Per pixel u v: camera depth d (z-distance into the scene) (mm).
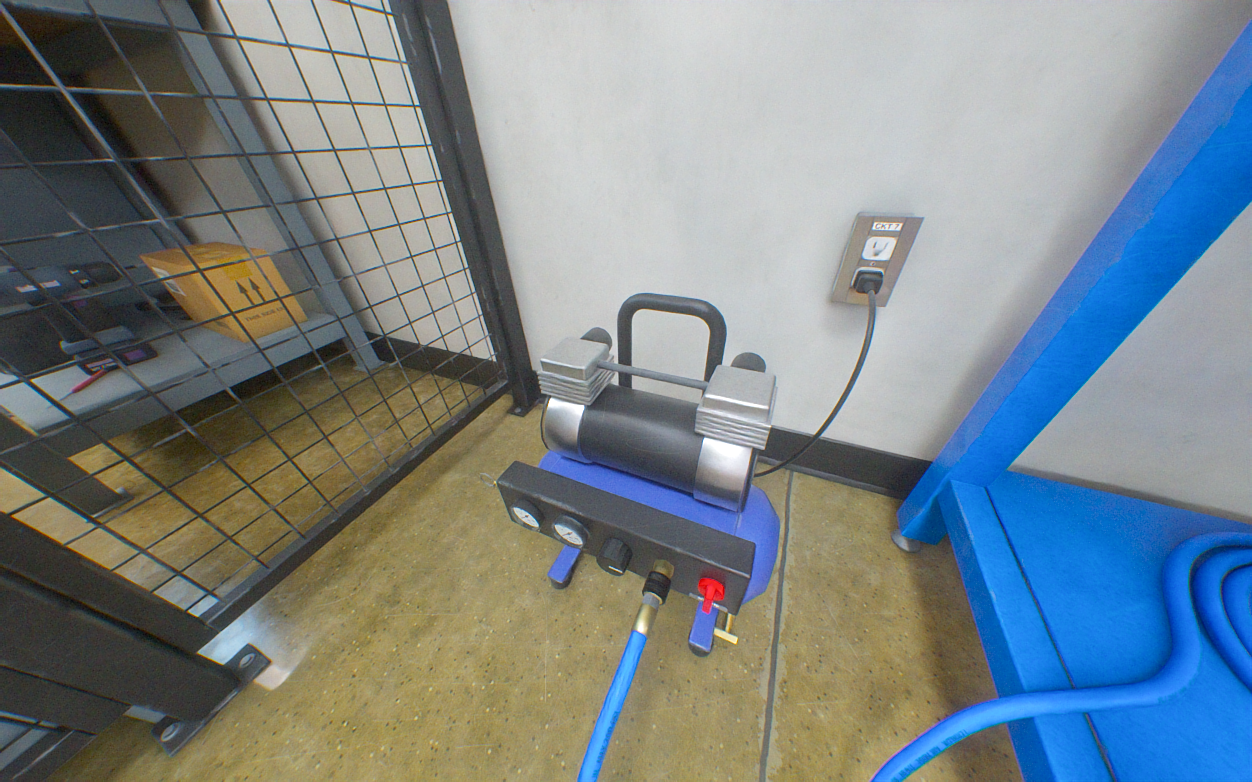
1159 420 479
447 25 550
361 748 440
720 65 459
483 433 907
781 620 536
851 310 557
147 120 1031
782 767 413
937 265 483
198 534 698
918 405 597
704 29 446
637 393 447
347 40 646
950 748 420
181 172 1111
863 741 427
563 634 532
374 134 737
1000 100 383
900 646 503
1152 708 298
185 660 433
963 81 386
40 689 349
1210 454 478
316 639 540
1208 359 428
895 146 435
